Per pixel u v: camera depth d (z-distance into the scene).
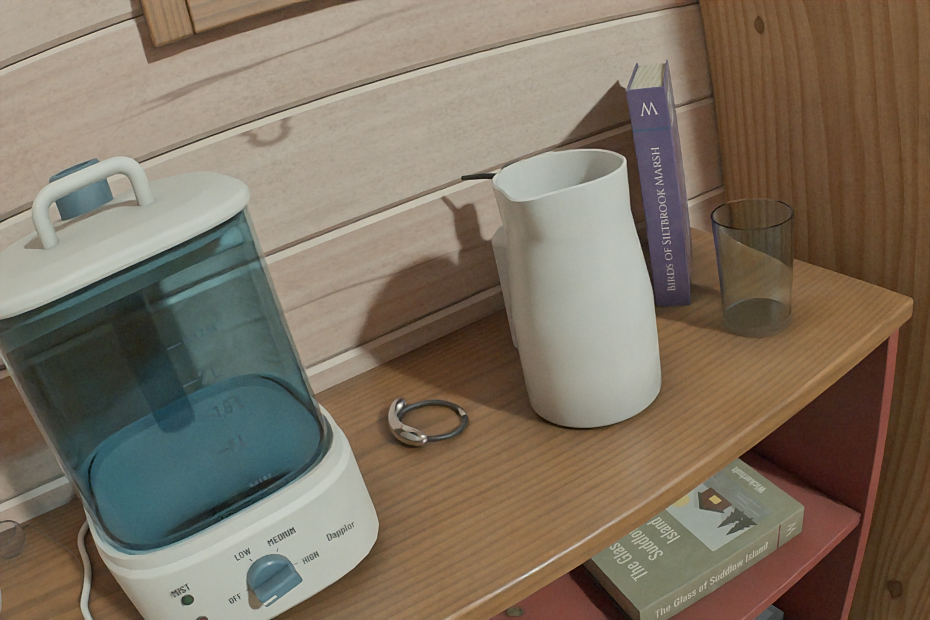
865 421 0.647
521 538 0.447
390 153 0.652
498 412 0.584
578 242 0.474
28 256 0.345
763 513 0.690
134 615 0.441
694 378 0.559
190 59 0.542
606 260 0.481
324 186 0.631
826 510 0.711
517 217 0.474
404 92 0.640
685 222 0.678
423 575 0.436
